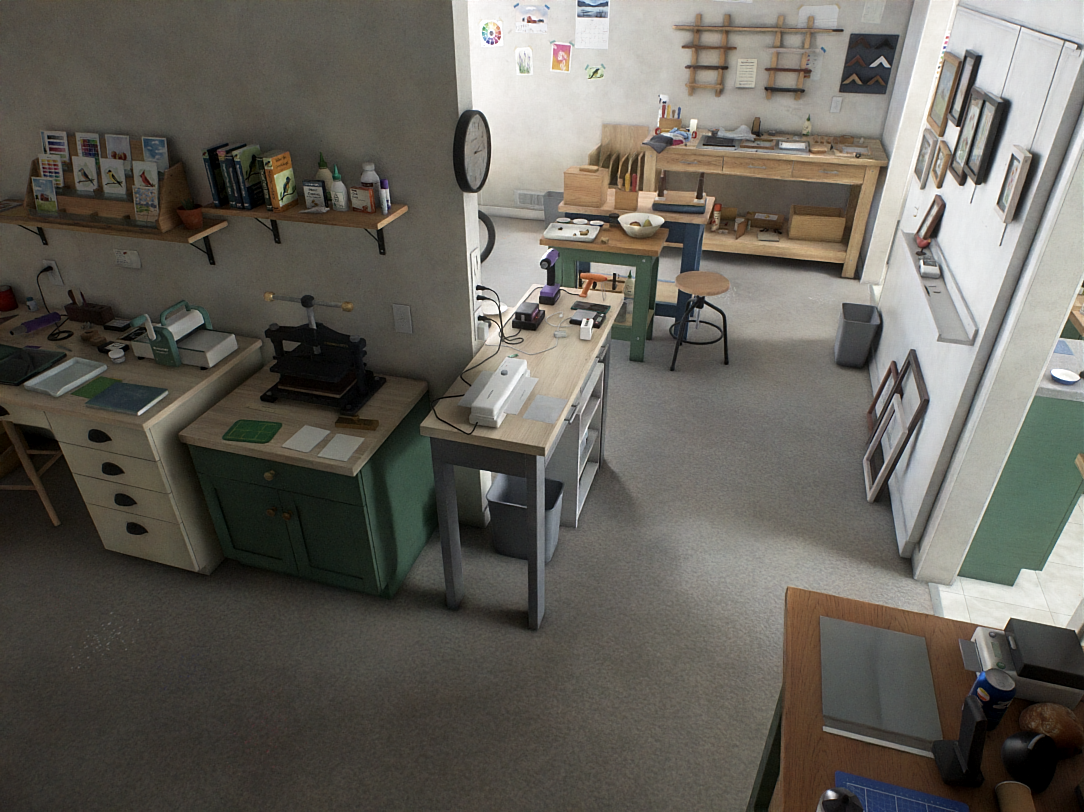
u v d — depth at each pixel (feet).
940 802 4.085
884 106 18.223
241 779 7.290
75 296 10.153
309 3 7.280
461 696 8.103
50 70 8.601
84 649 8.667
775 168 17.597
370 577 8.826
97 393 8.626
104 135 8.861
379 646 8.694
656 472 11.576
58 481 11.454
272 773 7.343
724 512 10.741
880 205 17.055
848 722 4.528
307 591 9.451
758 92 18.904
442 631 8.883
